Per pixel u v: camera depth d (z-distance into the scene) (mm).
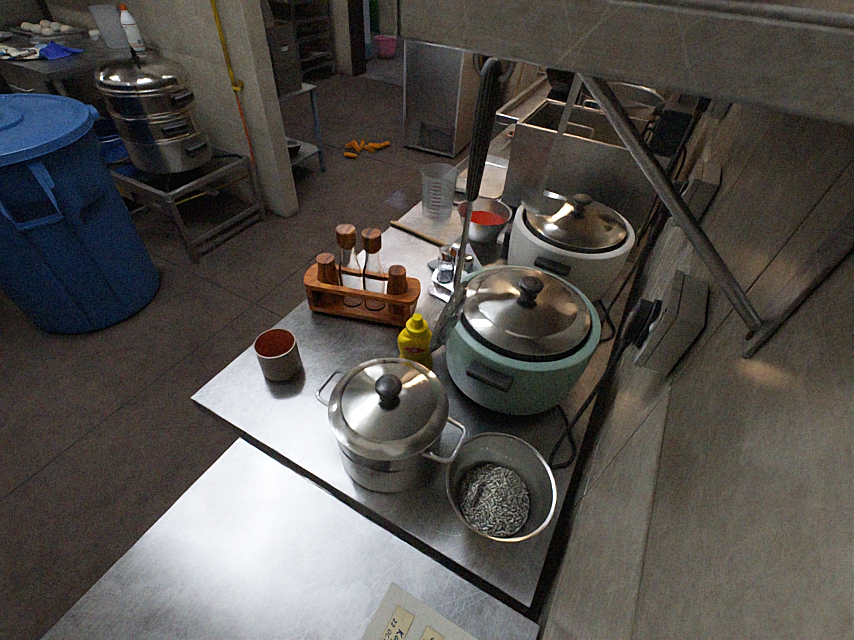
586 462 778
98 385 1779
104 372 1828
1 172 1424
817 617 153
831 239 245
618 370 871
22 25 2472
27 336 1949
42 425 1638
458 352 750
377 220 2794
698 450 315
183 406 1727
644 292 991
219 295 2207
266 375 832
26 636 1182
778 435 224
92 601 549
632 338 495
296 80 2709
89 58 2196
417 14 192
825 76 141
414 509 681
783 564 180
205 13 2072
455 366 787
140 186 2138
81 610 542
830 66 139
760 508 212
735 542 221
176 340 1976
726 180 624
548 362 686
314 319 973
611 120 255
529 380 695
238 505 643
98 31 2435
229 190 2882
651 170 260
